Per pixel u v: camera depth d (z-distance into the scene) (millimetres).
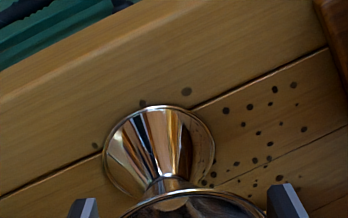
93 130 210
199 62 202
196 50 199
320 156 236
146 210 193
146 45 195
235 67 205
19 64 220
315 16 199
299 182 242
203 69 204
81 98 202
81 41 208
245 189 239
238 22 196
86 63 194
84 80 198
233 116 217
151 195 166
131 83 202
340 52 197
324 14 188
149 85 203
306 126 226
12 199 221
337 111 225
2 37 345
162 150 197
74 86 198
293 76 212
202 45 198
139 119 205
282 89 214
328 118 226
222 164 229
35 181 220
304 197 248
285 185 179
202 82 207
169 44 196
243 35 199
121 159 205
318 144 232
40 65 206
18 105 199
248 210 157
